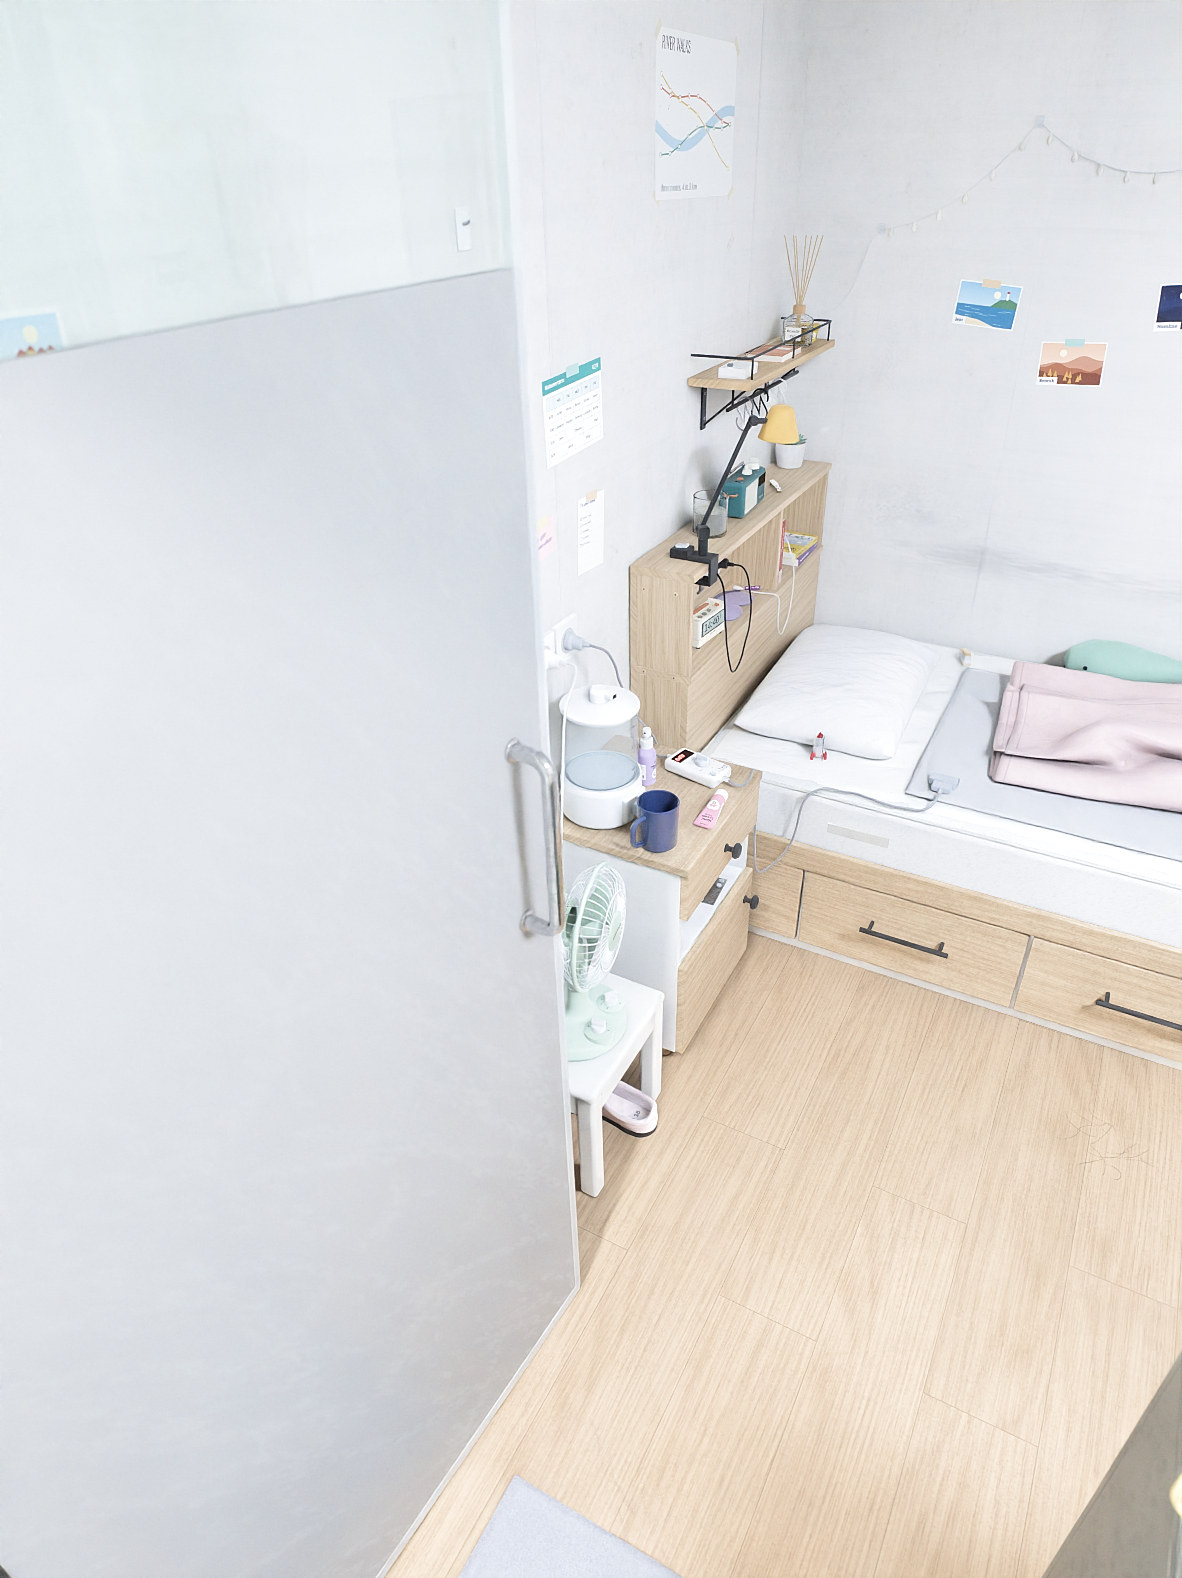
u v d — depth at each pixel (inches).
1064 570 102.91
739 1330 66.32
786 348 93.04
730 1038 88.08
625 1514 57.36
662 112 70.67
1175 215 84.05
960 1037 87.45
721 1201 74.53
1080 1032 86.68
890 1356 64.58
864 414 104.91
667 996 81.22
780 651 110.04
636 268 73.04
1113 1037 83.90
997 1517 56.63
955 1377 63.32
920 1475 58.63
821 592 117.31
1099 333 91.07
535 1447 60.53
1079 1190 74.39
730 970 91.47
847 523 111.67
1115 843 79.03
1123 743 84.84
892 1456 59.55
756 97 83.67
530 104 57.44
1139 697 96.09
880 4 86.62
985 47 84.59
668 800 75.24
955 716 96.64
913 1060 85.43
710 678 91.94
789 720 92.49
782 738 93.96
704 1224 72.97
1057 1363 63.82
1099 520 98.93
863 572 113.60
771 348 85.89
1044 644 107.67
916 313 97.69
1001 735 92.04
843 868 88.91
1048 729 92.30
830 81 91.38
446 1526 57.04
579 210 64.63
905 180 92.48
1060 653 107.31
